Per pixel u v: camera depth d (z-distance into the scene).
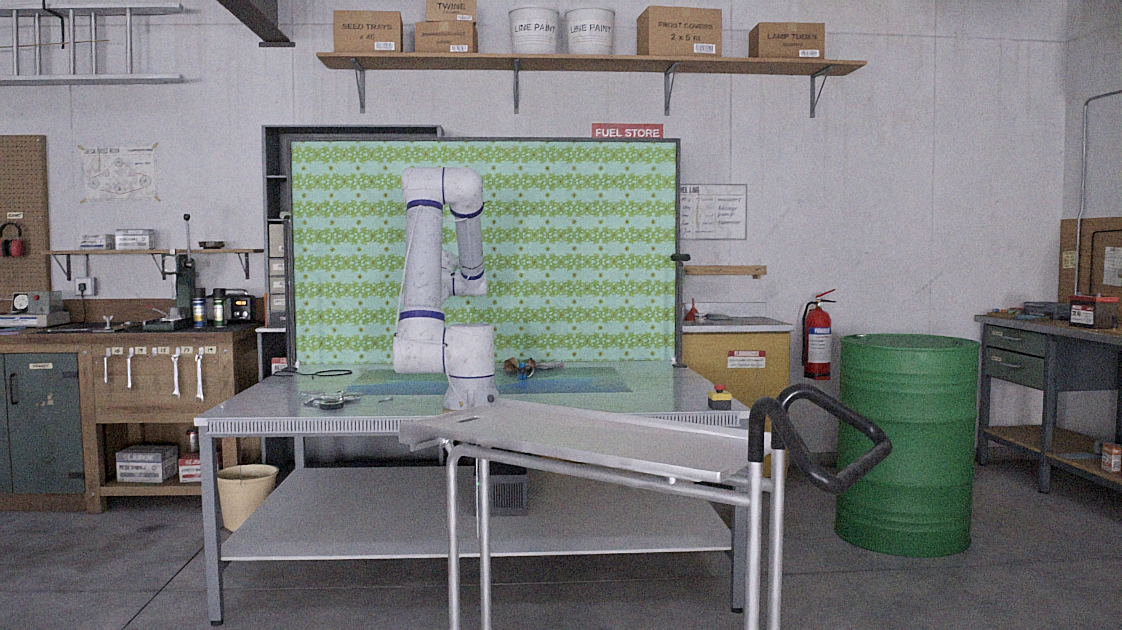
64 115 4.485
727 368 4.353
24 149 4.432
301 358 4.086
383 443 4.740
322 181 4.028
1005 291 4.950
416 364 2.862
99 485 4.053
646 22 4.393
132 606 3.003
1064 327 4.137
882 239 4.870
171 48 4.499
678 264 3.922
